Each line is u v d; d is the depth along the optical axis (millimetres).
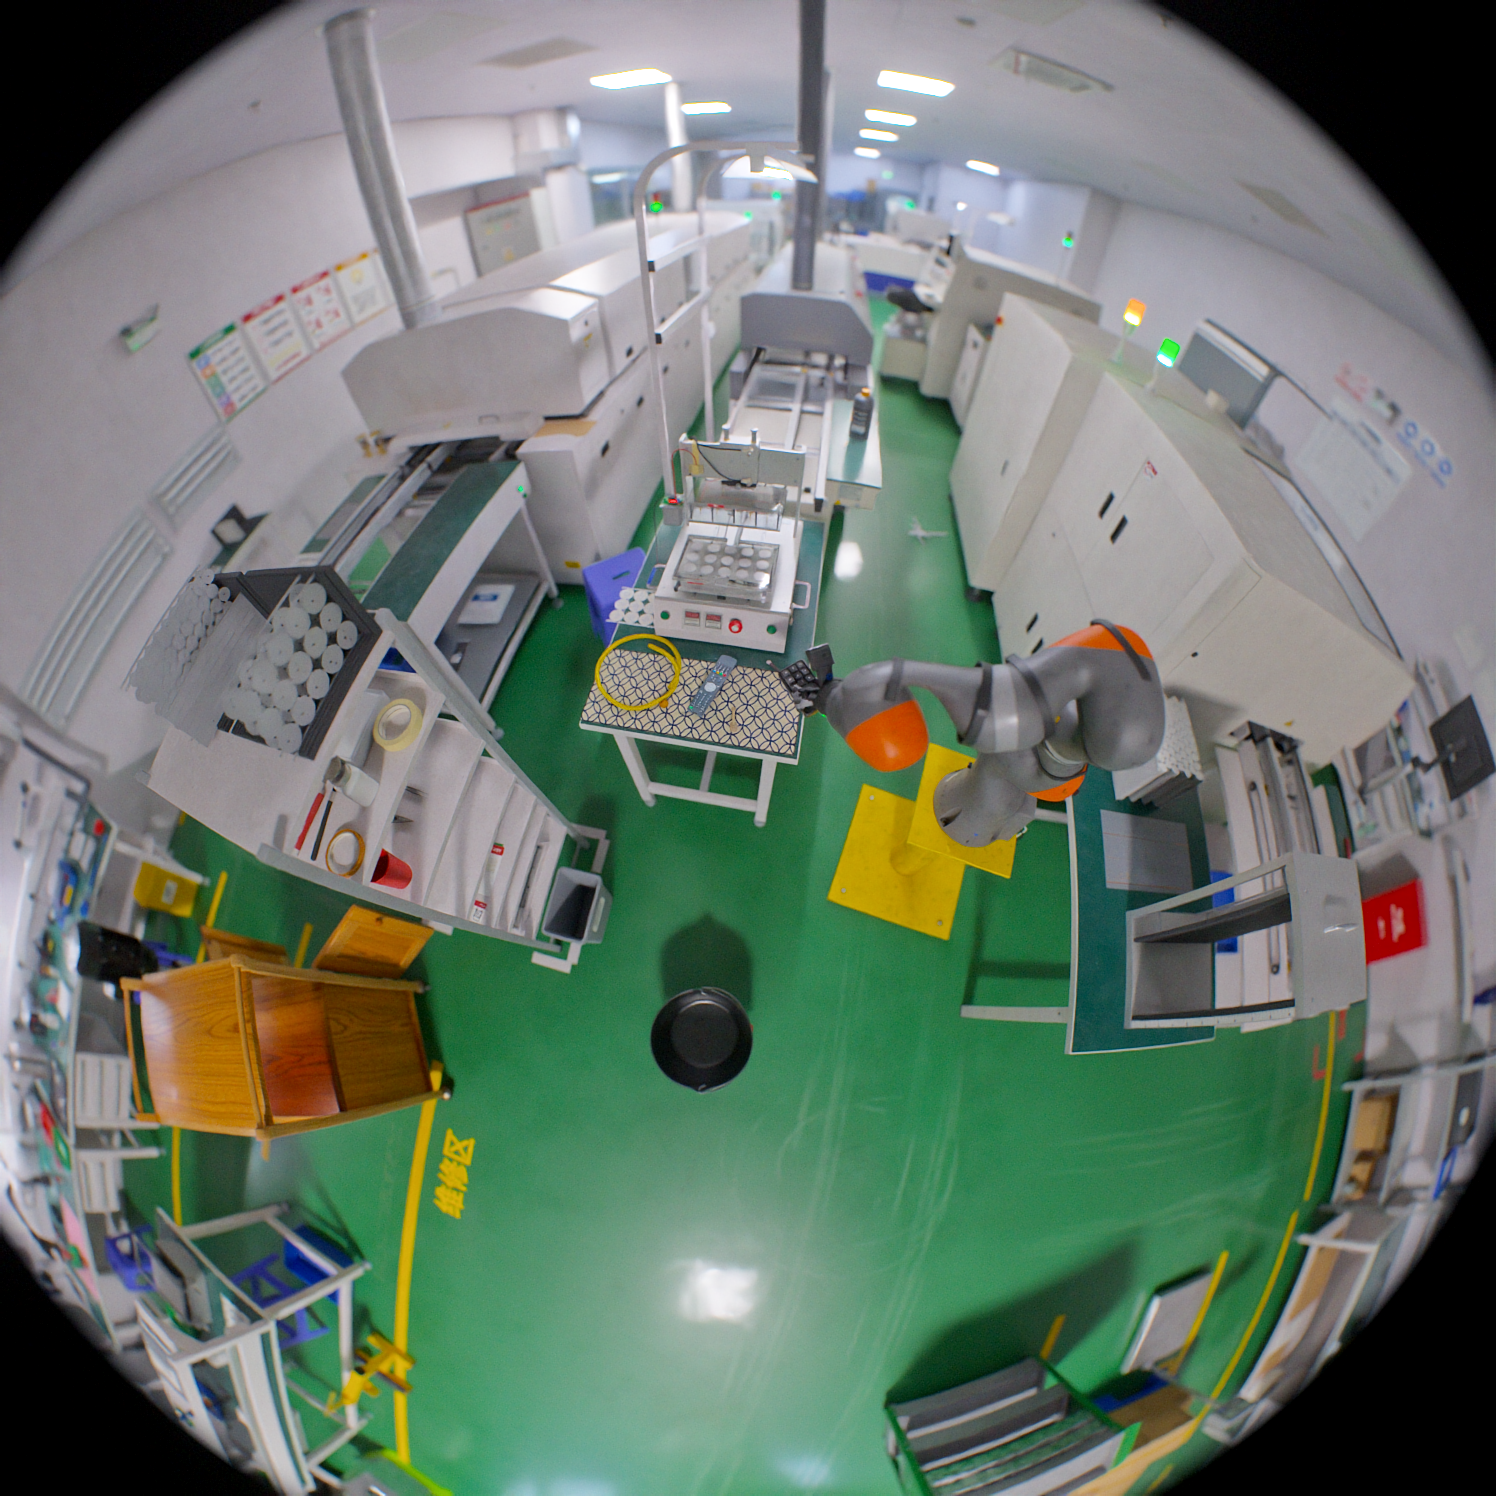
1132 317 991
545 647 2400
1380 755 1471
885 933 1751
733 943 1756
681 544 1446
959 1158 1328
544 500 1987
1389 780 694
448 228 3013
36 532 673
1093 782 1204
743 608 1329
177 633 550
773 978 1693
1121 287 3927
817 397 2166
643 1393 842
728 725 1310
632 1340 995
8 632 640
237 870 1852
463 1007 1634
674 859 1907
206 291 1020
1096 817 1156
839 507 2686
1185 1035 847
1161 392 1153
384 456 1900
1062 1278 967
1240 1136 1071
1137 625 1168
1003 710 637
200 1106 624
